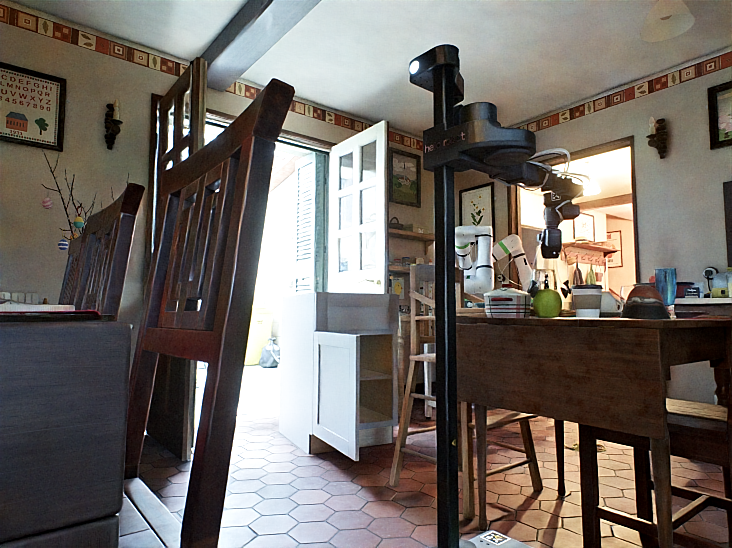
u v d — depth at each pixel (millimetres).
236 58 3028
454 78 1214
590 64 3376
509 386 1520
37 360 362
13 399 351
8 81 2705
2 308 493
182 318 741
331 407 2352
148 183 3118
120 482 391
